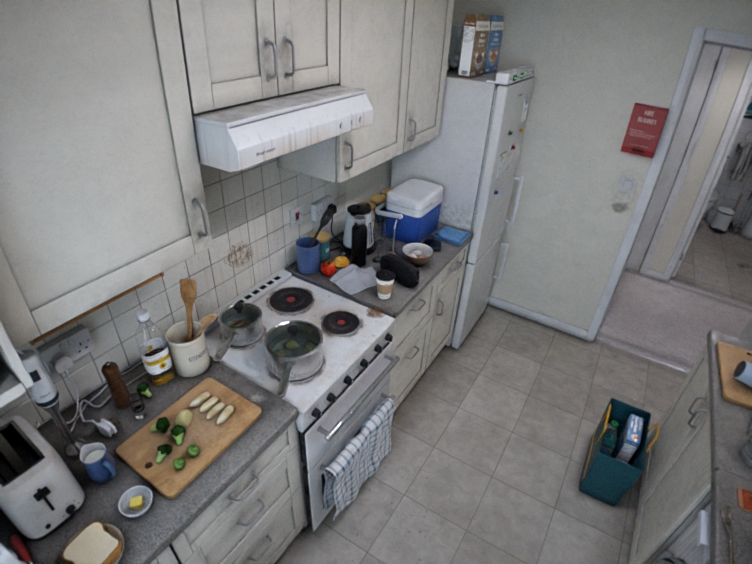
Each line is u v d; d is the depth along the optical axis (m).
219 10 0.992
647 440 2.175
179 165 1.041
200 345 1.422
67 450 1.153
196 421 1.282
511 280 3.240
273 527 1.550
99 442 1.218
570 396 2.639
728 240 4.626
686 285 3.773
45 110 0.757
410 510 2.008
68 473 1.002
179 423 1.253
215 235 1.634
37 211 0.804
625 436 2.070
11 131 0.720
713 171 3.232
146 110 0.929
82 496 1.049
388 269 2.007
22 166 0.755
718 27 1.943
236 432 1.258
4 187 0.740
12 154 0.734
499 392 2.655
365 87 1.601
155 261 1.072
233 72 1.090
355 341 1.673
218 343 1.630
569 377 2.777
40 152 0.774
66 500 0.995
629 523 1.953
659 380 2.767
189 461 1.168
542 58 2.465
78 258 0.906
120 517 1.039
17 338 0.835
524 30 2.447
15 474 0.986
